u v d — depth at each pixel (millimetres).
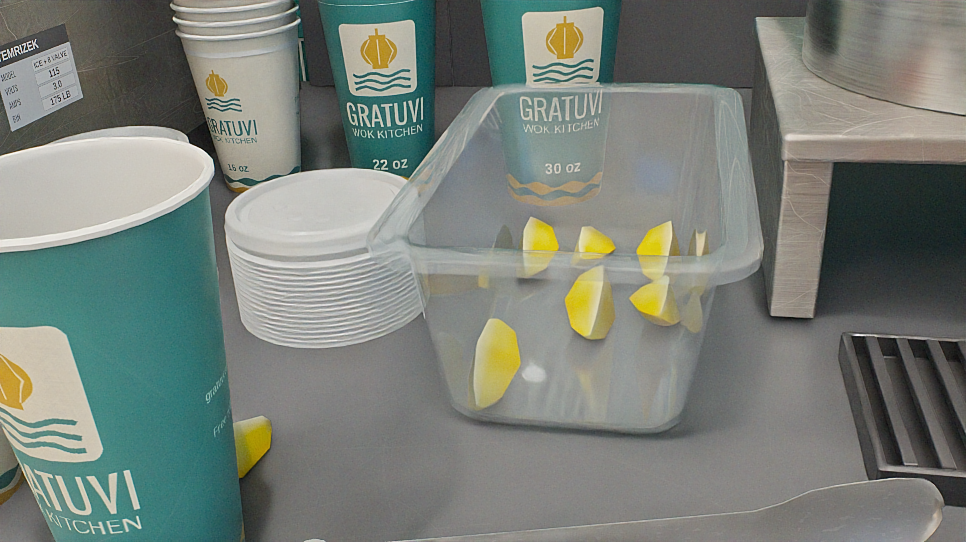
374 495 392
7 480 399
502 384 439
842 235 598
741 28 885
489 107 897
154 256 272
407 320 523
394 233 496
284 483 402
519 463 406
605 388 455
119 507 302
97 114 651
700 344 487
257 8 649
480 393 431
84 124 637
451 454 414
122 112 680
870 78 489
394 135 671
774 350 478
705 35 895
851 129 448
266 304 501
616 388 455
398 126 668
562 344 494
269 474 408
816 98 497
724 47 896
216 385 314
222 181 748
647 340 494
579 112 632
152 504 306
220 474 326
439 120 867
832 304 518
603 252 551
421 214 536
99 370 276
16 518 390
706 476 392
